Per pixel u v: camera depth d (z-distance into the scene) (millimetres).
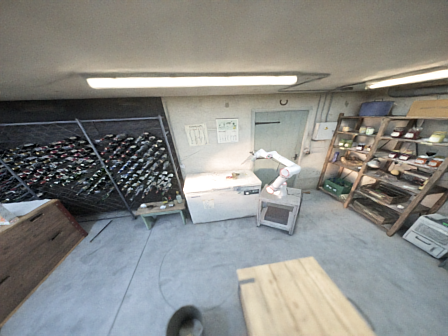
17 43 480
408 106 1948
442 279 1479
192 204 2114
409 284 1449
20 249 1463
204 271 1649
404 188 1758
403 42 597
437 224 1600
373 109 2008
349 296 1376
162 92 1614
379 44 607
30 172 1905
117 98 1877
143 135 1907
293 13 389
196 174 2457
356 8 380
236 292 1444
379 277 1519
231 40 520
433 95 1728
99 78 844
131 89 1362
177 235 2158
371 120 2394
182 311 1198
